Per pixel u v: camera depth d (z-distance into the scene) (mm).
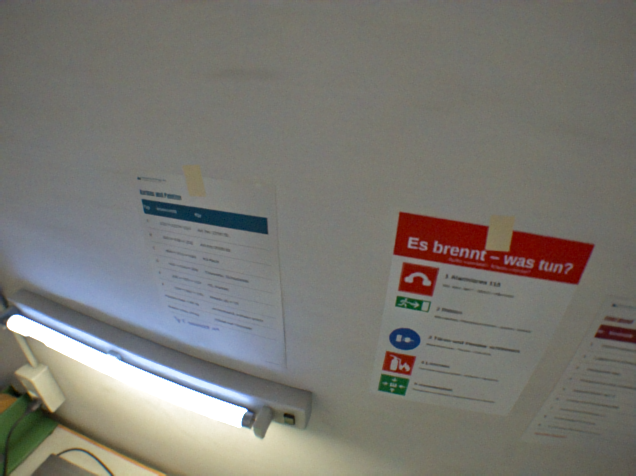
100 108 406
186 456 826
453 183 339
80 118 422
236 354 541
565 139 291
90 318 625
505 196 330
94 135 428
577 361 389
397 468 590
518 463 507
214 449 749
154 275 511
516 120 297
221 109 367
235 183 401
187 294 509
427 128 323
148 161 422
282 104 348
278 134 363
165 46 349
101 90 394
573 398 417
